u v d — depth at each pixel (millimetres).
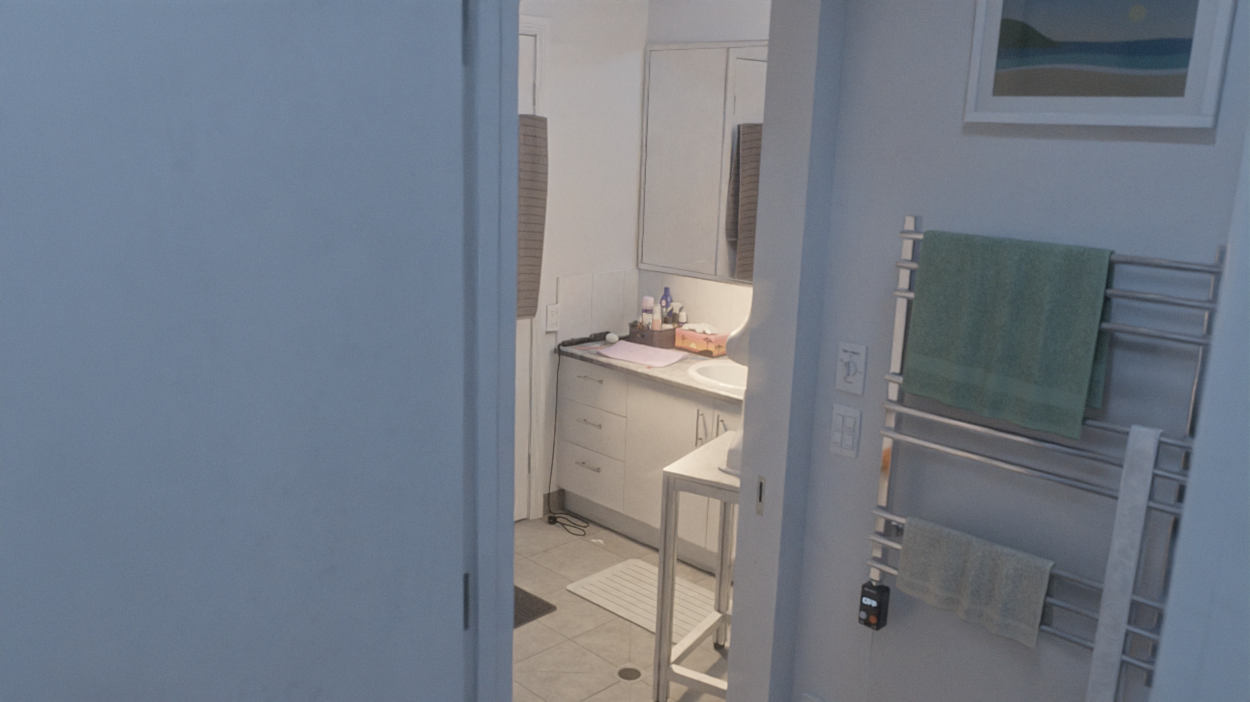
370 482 1220
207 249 1032
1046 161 1876
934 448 2020
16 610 973
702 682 2904
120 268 979
